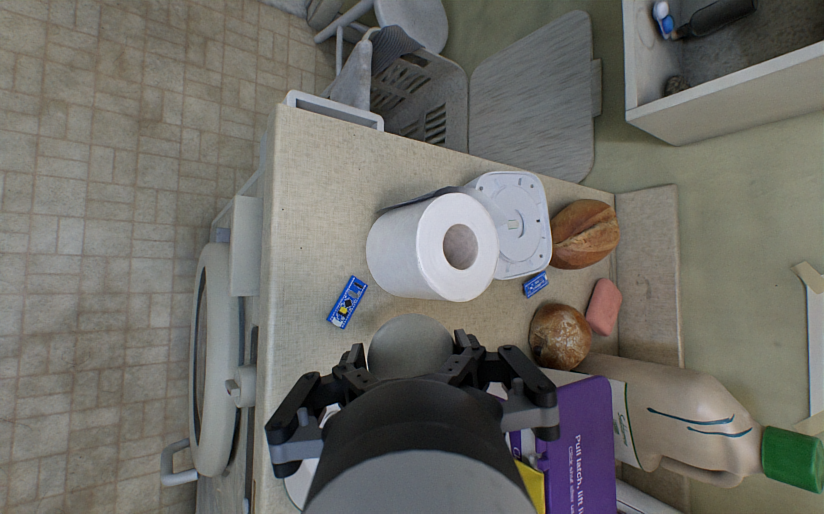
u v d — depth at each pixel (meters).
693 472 0.484
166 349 1.050
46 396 0.907
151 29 1.069
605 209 0.537
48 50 0.942
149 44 1.064
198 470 0.617
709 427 0.430
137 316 1.016
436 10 1.085
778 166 0.526
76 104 0.967
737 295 0.557
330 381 0.216
